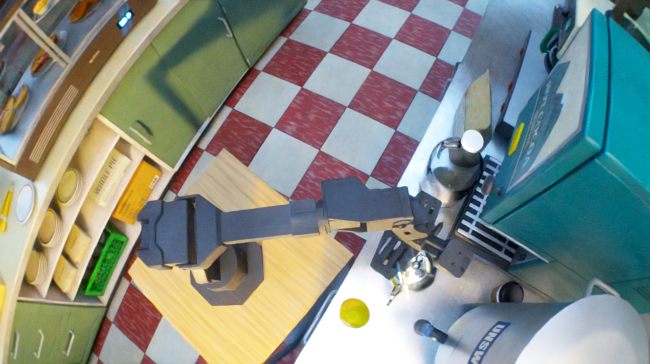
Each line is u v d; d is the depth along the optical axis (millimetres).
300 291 855
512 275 772
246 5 1562
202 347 839
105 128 1330
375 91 1966
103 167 1465
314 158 1903
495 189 501
